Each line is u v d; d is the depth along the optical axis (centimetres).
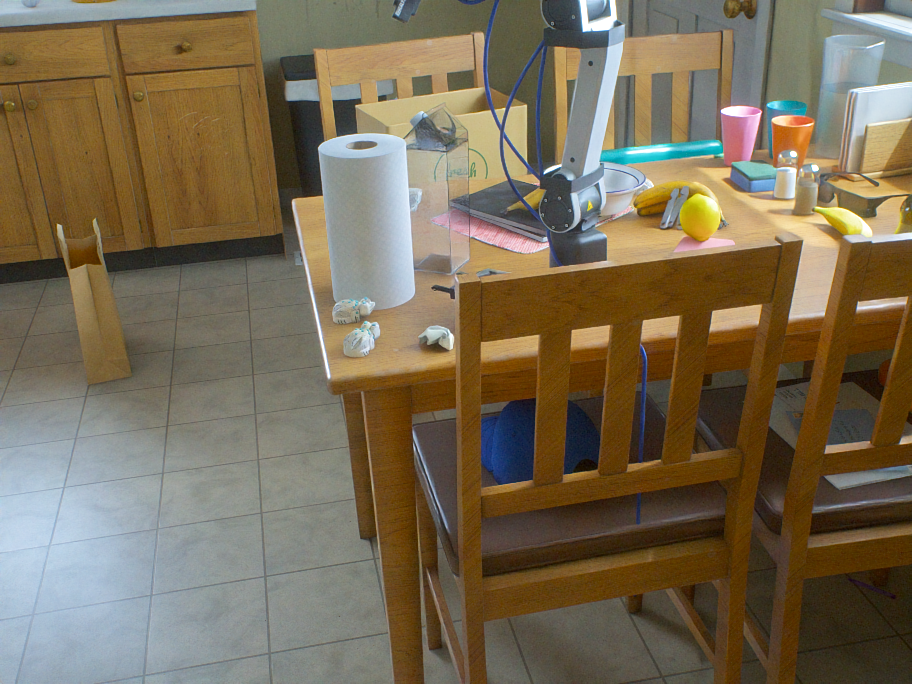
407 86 254.2
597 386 149.2
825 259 162.0
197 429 271.2
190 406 282.3
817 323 145.0
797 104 207.3
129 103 341.7
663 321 144.8
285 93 370.9
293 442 263.3
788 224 176.2
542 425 132.1
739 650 157.7
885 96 190.3
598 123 145.1
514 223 177.3
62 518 238.4
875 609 200.0
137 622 205.7
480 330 121.1
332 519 233.1
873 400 177.9
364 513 223.4
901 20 210.8
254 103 347.5
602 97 142.7
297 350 309.9
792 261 125.5
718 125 250.7
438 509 155.7
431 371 136.4
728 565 152.3
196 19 334.1
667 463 140.6
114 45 333.3
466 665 150.2
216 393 288.2
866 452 142.5
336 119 379.2
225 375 297.6
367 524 224.8
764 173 191.1
